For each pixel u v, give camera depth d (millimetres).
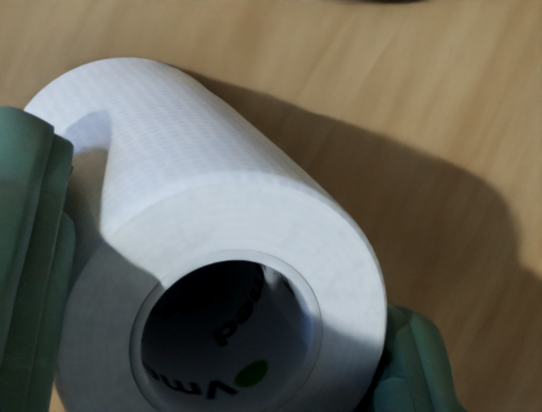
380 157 227
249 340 164
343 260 146
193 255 140
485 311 246
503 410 256
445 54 224
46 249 125
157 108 167
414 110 226
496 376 252
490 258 242
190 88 183
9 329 109
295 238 143
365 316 150
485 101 230
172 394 151
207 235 140
